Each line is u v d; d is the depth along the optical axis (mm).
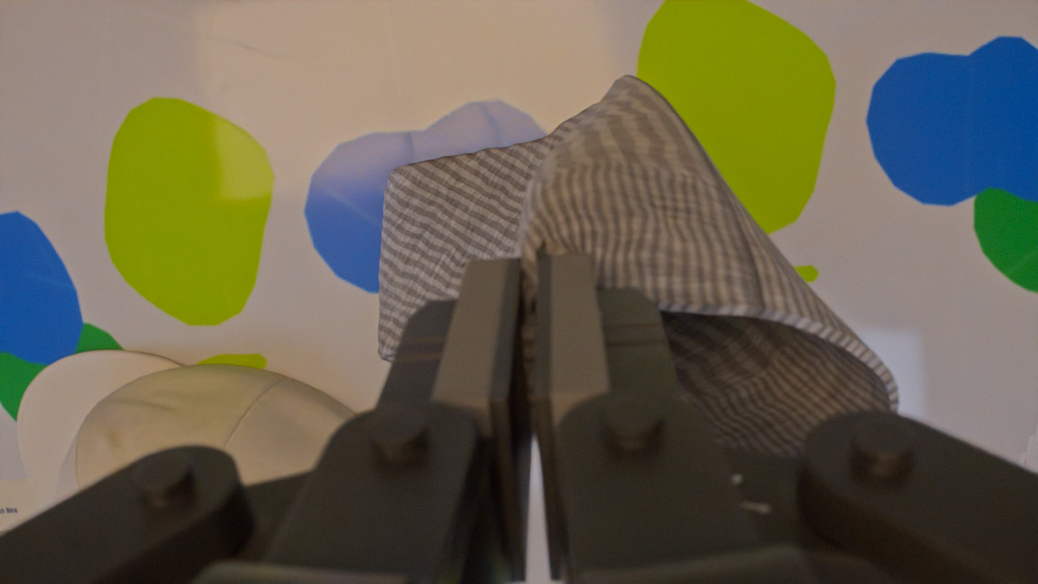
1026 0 345
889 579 51
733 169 366
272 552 50
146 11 368
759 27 356
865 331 373
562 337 78
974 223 363
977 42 350
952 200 362
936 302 369
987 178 359
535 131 368
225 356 390
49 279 390
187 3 367
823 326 112
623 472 56
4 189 385
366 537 51
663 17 358
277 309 386
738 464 63
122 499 56
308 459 335
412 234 360
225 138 376
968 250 365
